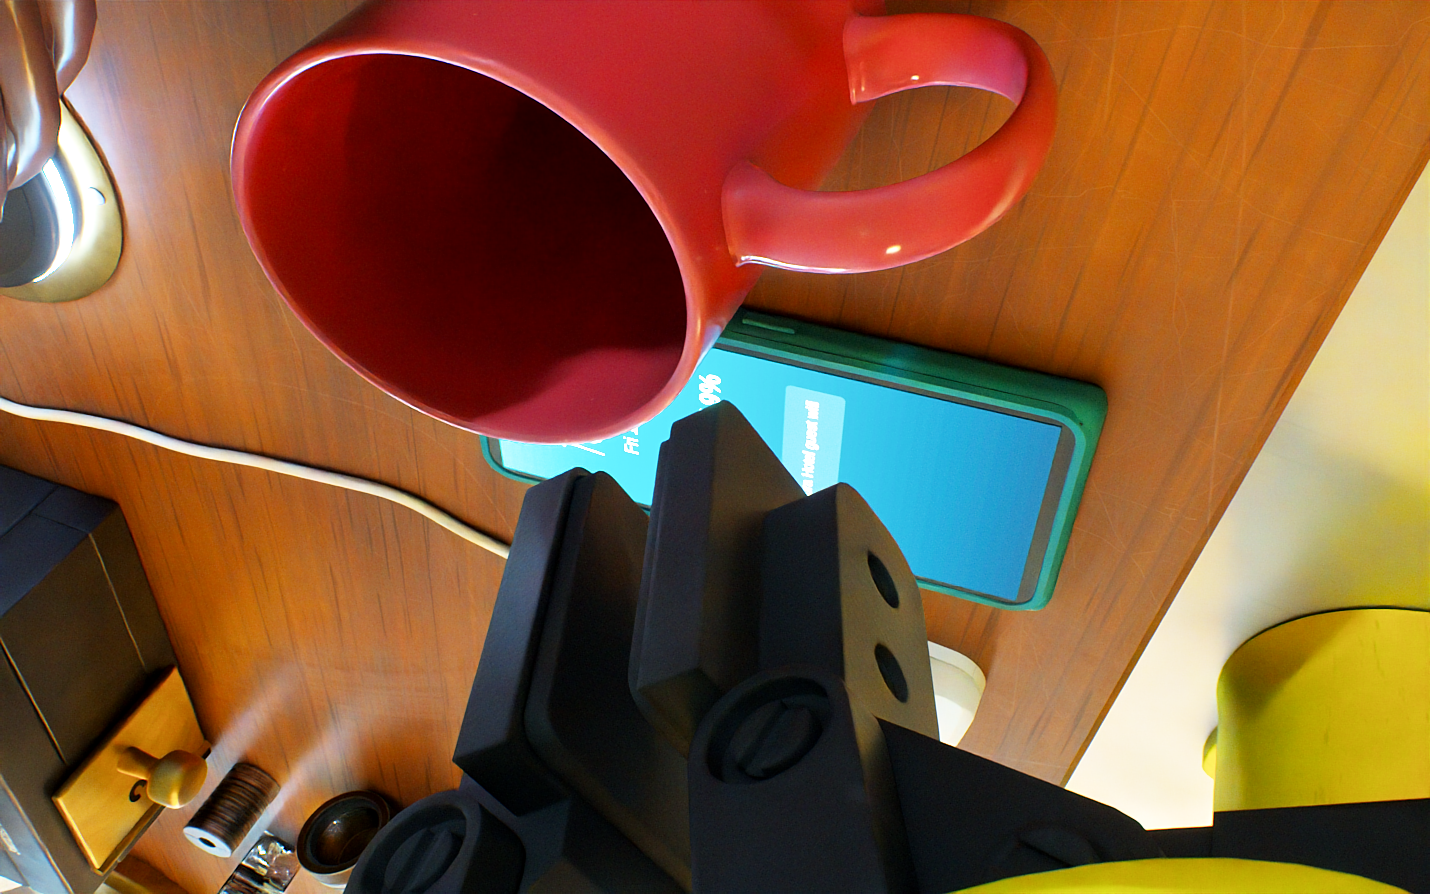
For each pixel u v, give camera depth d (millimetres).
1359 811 73
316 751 609
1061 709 398
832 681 91
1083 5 251
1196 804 683
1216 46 248
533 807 107
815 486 349
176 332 424
